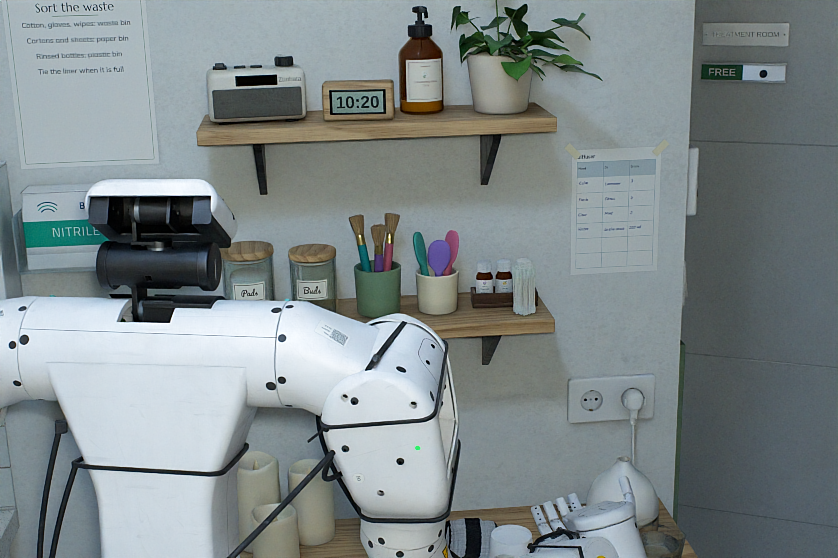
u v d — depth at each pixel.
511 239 1.897
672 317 1.965
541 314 1.791
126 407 1.082
